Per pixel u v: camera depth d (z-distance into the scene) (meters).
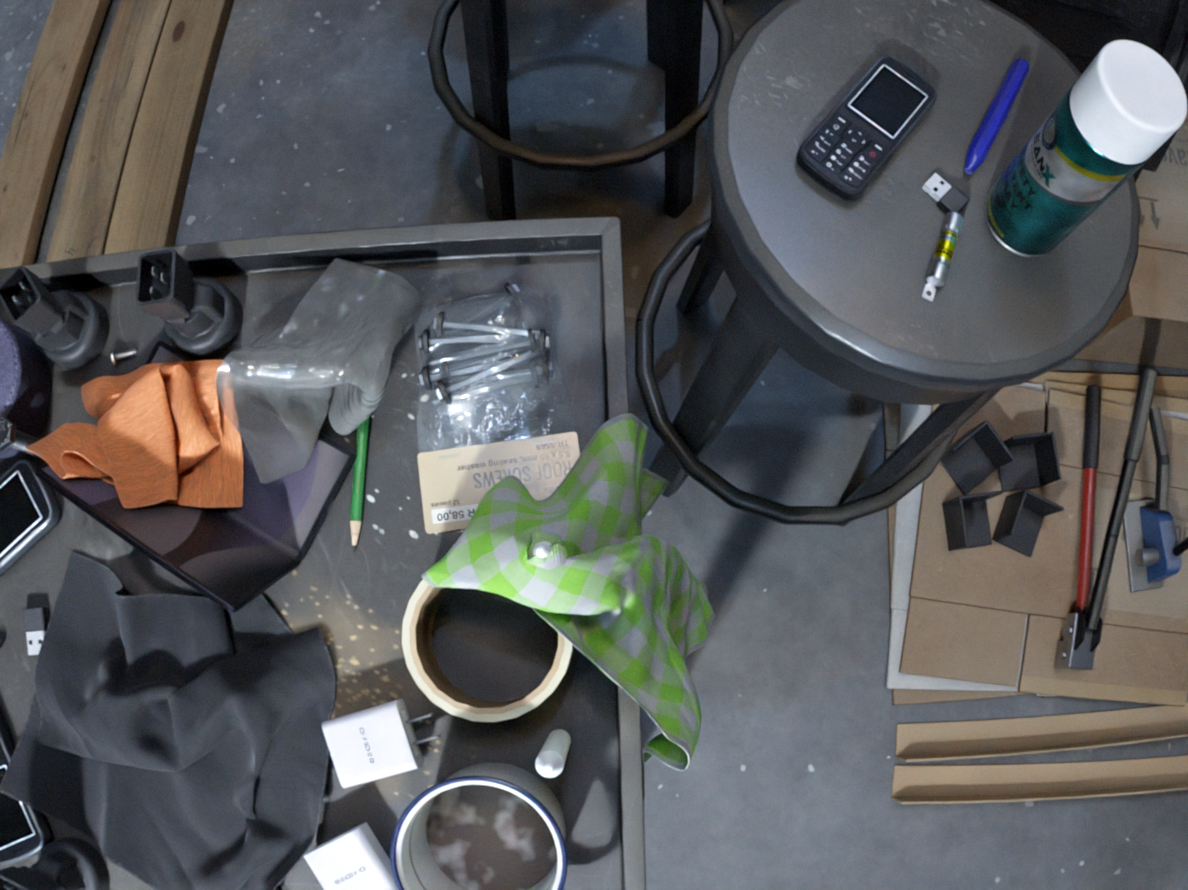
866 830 1.226
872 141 0.592
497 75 1.026
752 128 0.612
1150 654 1.242
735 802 1.237
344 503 0.547
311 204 1.410
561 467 0.549
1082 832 1.216
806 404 1.345
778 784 1.241
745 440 1.335
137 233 1.364
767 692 1.267
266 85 1.456
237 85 1.458
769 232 0.597
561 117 1.437
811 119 0.614
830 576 1.297
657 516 1.315
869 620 1.285
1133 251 0.600
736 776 1.244
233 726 0.513
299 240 0.554
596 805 0.513
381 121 1.438
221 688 0.495
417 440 0.554
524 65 1.457
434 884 0.470
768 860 1.220
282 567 0.522
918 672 1.244
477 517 0.487
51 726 0.513
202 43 1.434
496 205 1.341
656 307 1.094
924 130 0.613
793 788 1.240
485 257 0.576
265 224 1.405
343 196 1.412
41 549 0.541
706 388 0.894
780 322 0.666
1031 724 1.248
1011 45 0.630
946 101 0.619
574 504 0.490
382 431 0.555
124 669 0.518
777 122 0.613
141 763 0.494
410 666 0.481
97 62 1.477
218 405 0.548
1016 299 0.589
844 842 1.223
